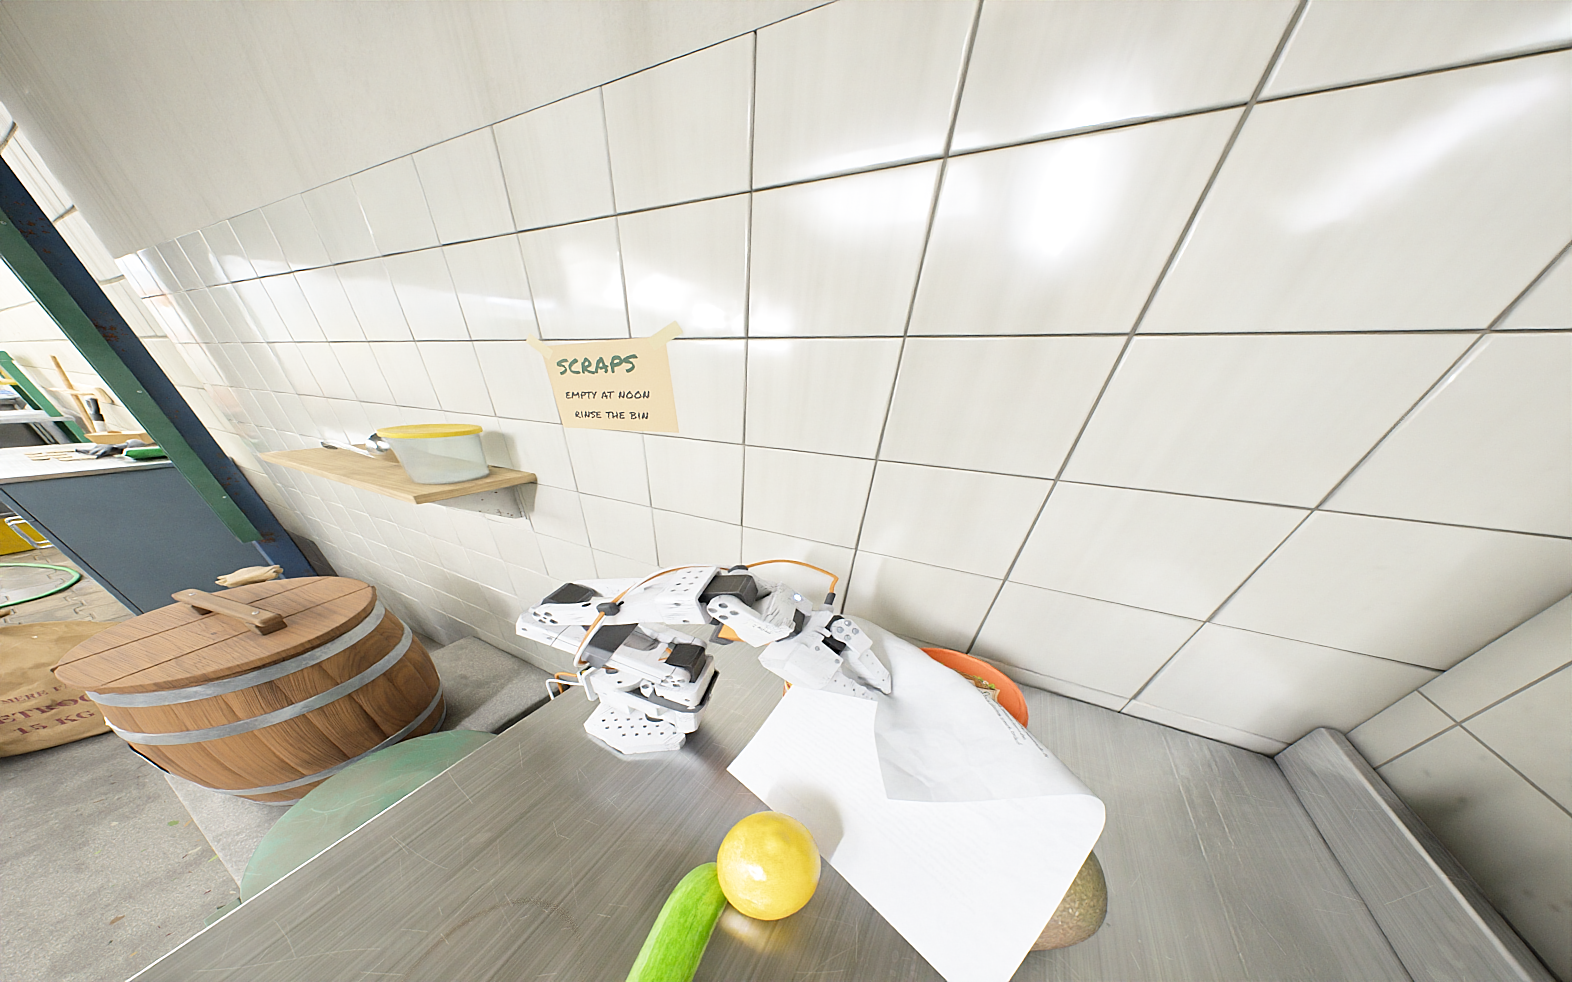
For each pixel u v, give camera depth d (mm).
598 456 622
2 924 766
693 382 481
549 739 383
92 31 662
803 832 265
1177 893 281
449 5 394
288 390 1024
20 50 792
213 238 817
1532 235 211
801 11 289
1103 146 259
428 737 762
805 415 438
